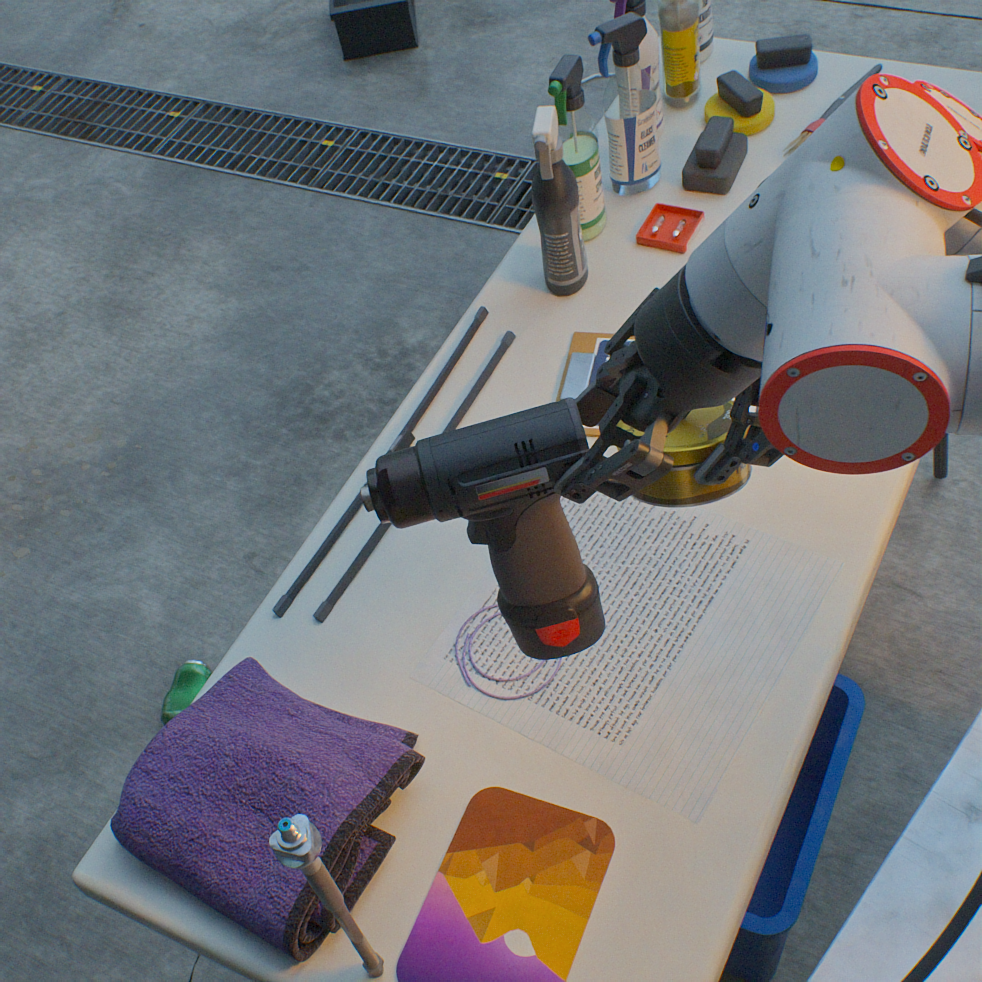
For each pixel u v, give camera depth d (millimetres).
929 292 536
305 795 1157
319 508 2478
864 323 529
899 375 526
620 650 1307
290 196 3150
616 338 823
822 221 578
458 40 3488
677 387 716
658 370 716
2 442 2734
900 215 573
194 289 2971
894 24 3223
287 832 904
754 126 1807
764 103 1826
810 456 574
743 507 1400
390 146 3244
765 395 550
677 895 1136
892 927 1112
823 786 1665
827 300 543
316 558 1431
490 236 2934
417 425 1554
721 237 669
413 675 1325
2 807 2157
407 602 1386
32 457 2690
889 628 2120
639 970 1100
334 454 2564
